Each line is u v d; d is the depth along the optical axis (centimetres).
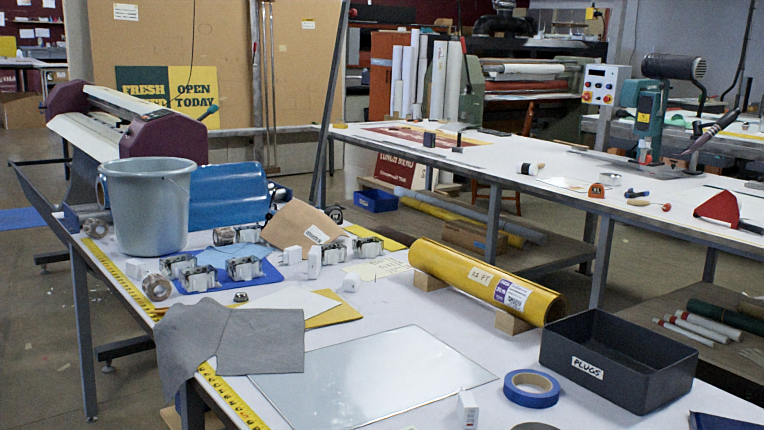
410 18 1725.1
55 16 1416.0
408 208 497.6
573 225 567.8
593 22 1913.0
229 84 624.8
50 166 698.4
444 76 609.2
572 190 313.0
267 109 640.4
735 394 304.0
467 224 420.1
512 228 438.8
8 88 1139.8
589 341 156.3
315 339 152.1
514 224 441.6
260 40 636.2
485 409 126.9
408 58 867.8
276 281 184.4
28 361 304.3
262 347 146.1
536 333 160.4
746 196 317.9
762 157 457.9
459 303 176.2
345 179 701.4
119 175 187.5
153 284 166.2
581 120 573.6
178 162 212.0
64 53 1390.5
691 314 313.4
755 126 551.3
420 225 455.2
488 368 142.5
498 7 1040.6
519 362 145.8
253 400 126.3
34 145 806.4
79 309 246.2
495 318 162.1
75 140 336.7
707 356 282.9
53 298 373.2
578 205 306.7
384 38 930.0
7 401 272.2
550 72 720.2
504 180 334.8
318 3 667.5
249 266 183.8
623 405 128.7
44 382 287.5
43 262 403.9
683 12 1357.9
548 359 142.7
